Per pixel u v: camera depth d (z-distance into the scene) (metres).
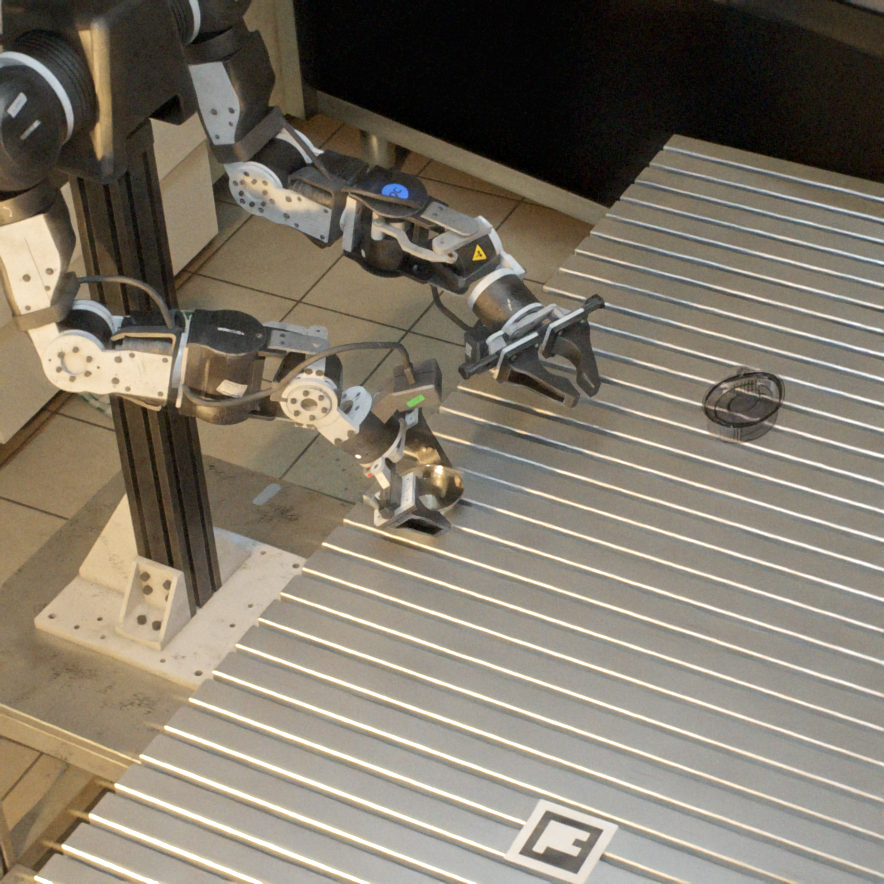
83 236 2.379
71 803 2.937
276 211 2.452
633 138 3.941
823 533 2.334
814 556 2.310
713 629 2.240
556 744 2.138
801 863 2.020
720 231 2.734
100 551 2.679
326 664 2.229
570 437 2.465
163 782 2.126
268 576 2.715
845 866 2.021
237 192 2.461
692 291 2.648
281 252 4.051
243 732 2.168
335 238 2.453
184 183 3.849
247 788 2.115
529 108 4.027
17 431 3.715
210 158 4.036
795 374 2.527
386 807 2.090
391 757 2.135
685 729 2.144
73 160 2.248
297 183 2.424
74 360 2.232
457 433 2.479
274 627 2.277
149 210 2.368
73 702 2.591
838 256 2.697
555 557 2.327
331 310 3.917
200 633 2.649
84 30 2.175
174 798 2.111
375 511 2.307
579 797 2.088
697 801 2.078
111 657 2.641
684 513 2.375
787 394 2.502
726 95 4.028
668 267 2.685
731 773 2.101
